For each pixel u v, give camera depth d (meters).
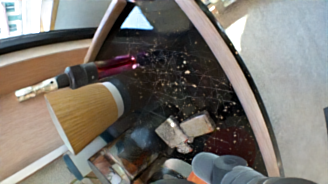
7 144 0.223
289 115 0.671
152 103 0.179
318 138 0.545
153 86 0.167
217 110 0.129
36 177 0.239
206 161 0.086
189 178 0.130
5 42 0.181
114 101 0.201
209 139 0.146
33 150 0.277
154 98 0.174
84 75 0.109
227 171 0.065
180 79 0.141
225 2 0.618
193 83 0.134
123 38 0.168
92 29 0.399
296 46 0.527
